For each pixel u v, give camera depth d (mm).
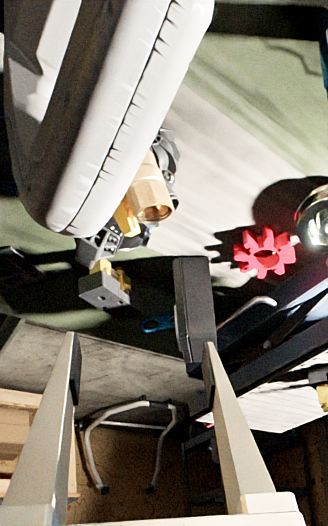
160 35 198
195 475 3265
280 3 329
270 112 409
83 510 2650
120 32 193
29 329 1667
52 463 147
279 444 3301
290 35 350
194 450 3033
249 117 411
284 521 134
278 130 427
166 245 558
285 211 528
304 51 363
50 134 235
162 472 3077
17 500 135
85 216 265
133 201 335
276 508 153
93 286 527
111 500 2783
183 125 410
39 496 138
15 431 2109
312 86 391
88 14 198
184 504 3148
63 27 241
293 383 707
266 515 134
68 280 600
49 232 515
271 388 716
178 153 392
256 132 426
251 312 712
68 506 2595
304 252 605
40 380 2090
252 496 153
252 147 441
